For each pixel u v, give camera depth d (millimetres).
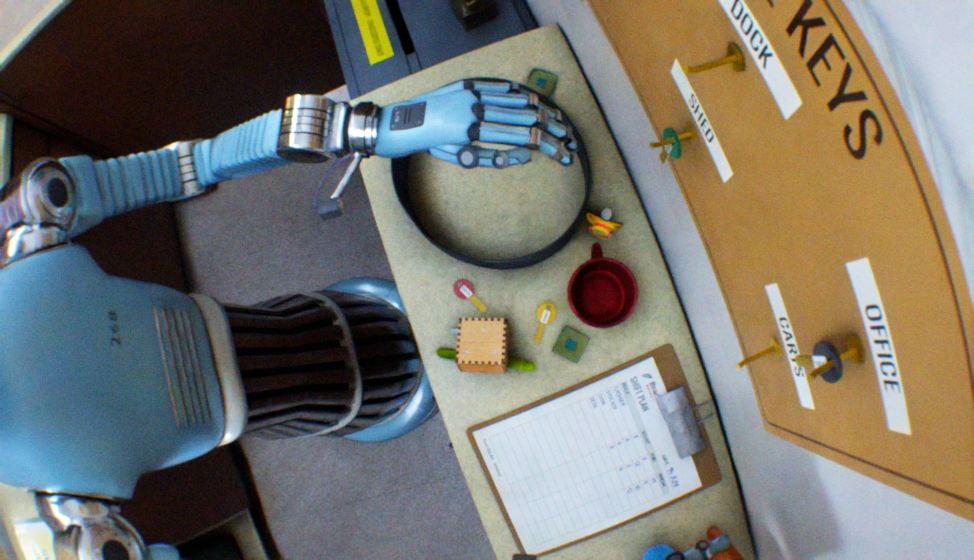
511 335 788
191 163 718
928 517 218
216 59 1313
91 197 511
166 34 1115
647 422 743
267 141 609
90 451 388
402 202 779
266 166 666
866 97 185
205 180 712
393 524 1651
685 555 498
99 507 386
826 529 401
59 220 448
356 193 1805
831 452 328
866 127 194
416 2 1055
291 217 1827
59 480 347
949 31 130
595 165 803
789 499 502
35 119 1083
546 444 757
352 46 1060
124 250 1448
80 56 999
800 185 280
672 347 753
